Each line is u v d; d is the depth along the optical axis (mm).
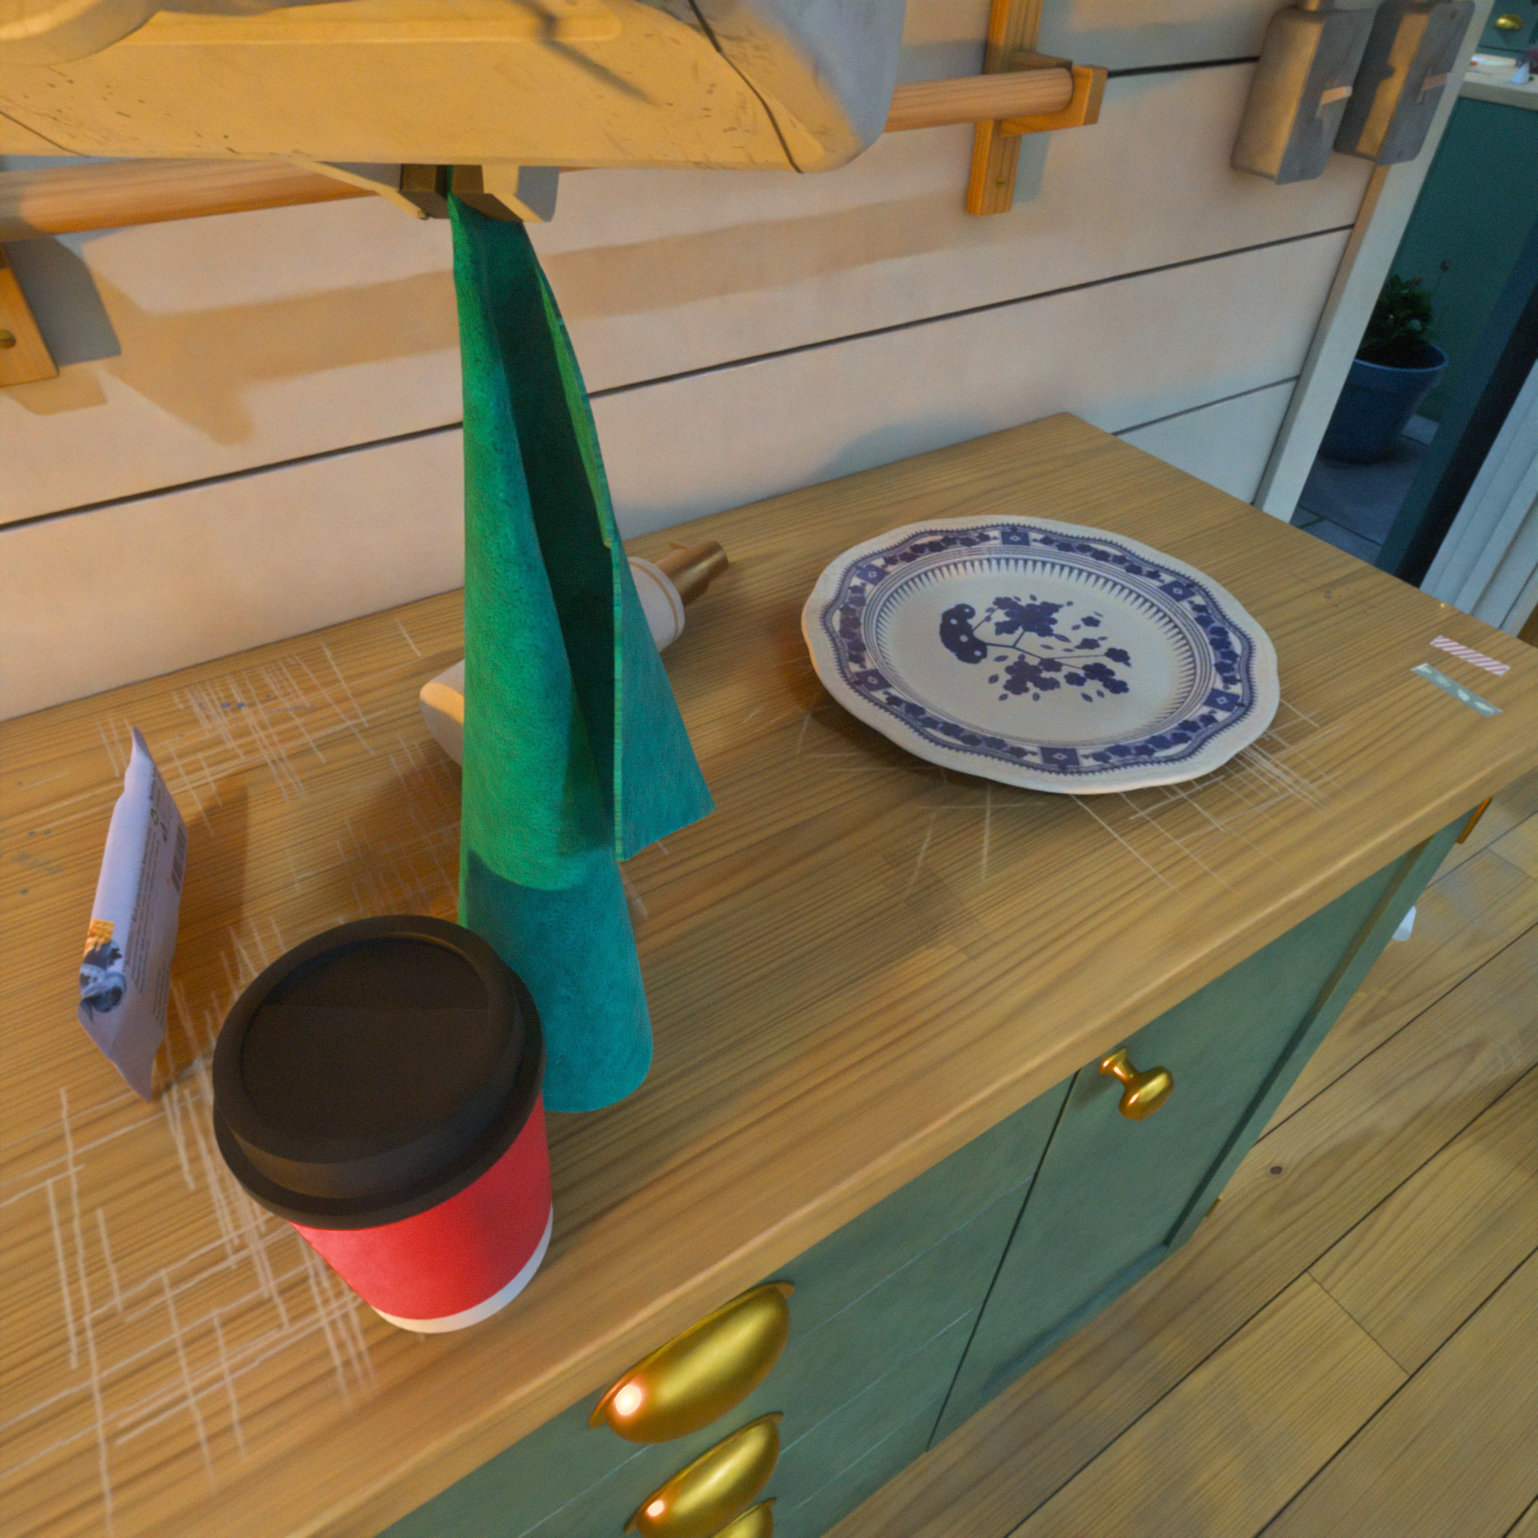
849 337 720
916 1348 703
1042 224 748
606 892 323
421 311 549
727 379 677
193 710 560
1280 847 501
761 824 505
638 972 358
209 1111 387
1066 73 603
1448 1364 1143
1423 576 2157
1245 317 941
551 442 278
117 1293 339
